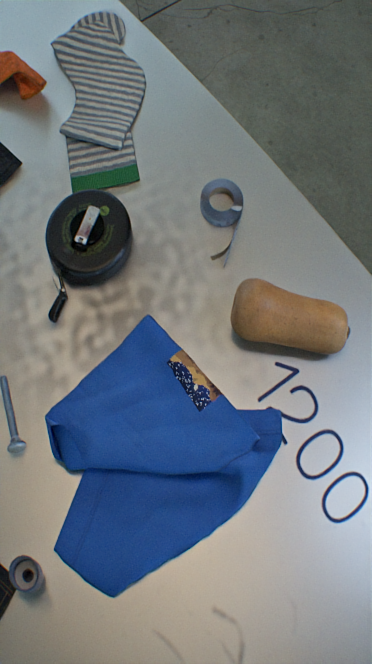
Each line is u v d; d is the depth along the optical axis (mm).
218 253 690
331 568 561
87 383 635
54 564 563
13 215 724
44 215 724
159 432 596
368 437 615
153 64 827
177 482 592
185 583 557
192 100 799
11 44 852
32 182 744
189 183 742
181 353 636
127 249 683
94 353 653
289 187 741
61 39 823
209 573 561
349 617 540
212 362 649
